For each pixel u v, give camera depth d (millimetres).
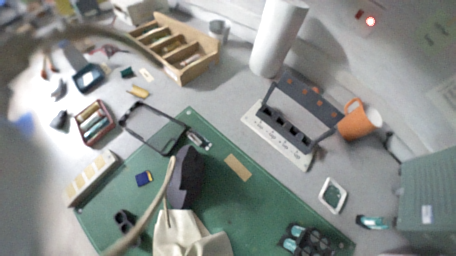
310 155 292
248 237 214
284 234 217
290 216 236
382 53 235
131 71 349
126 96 323
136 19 463
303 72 434
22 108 1123
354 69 310
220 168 268
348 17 240
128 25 502
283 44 301
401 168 296
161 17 414
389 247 202
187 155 215
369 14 204
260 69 383
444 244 116
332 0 242
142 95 329
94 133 252
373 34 226
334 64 332
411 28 160
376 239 214
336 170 291
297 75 435
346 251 203
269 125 311
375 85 290
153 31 402
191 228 204
